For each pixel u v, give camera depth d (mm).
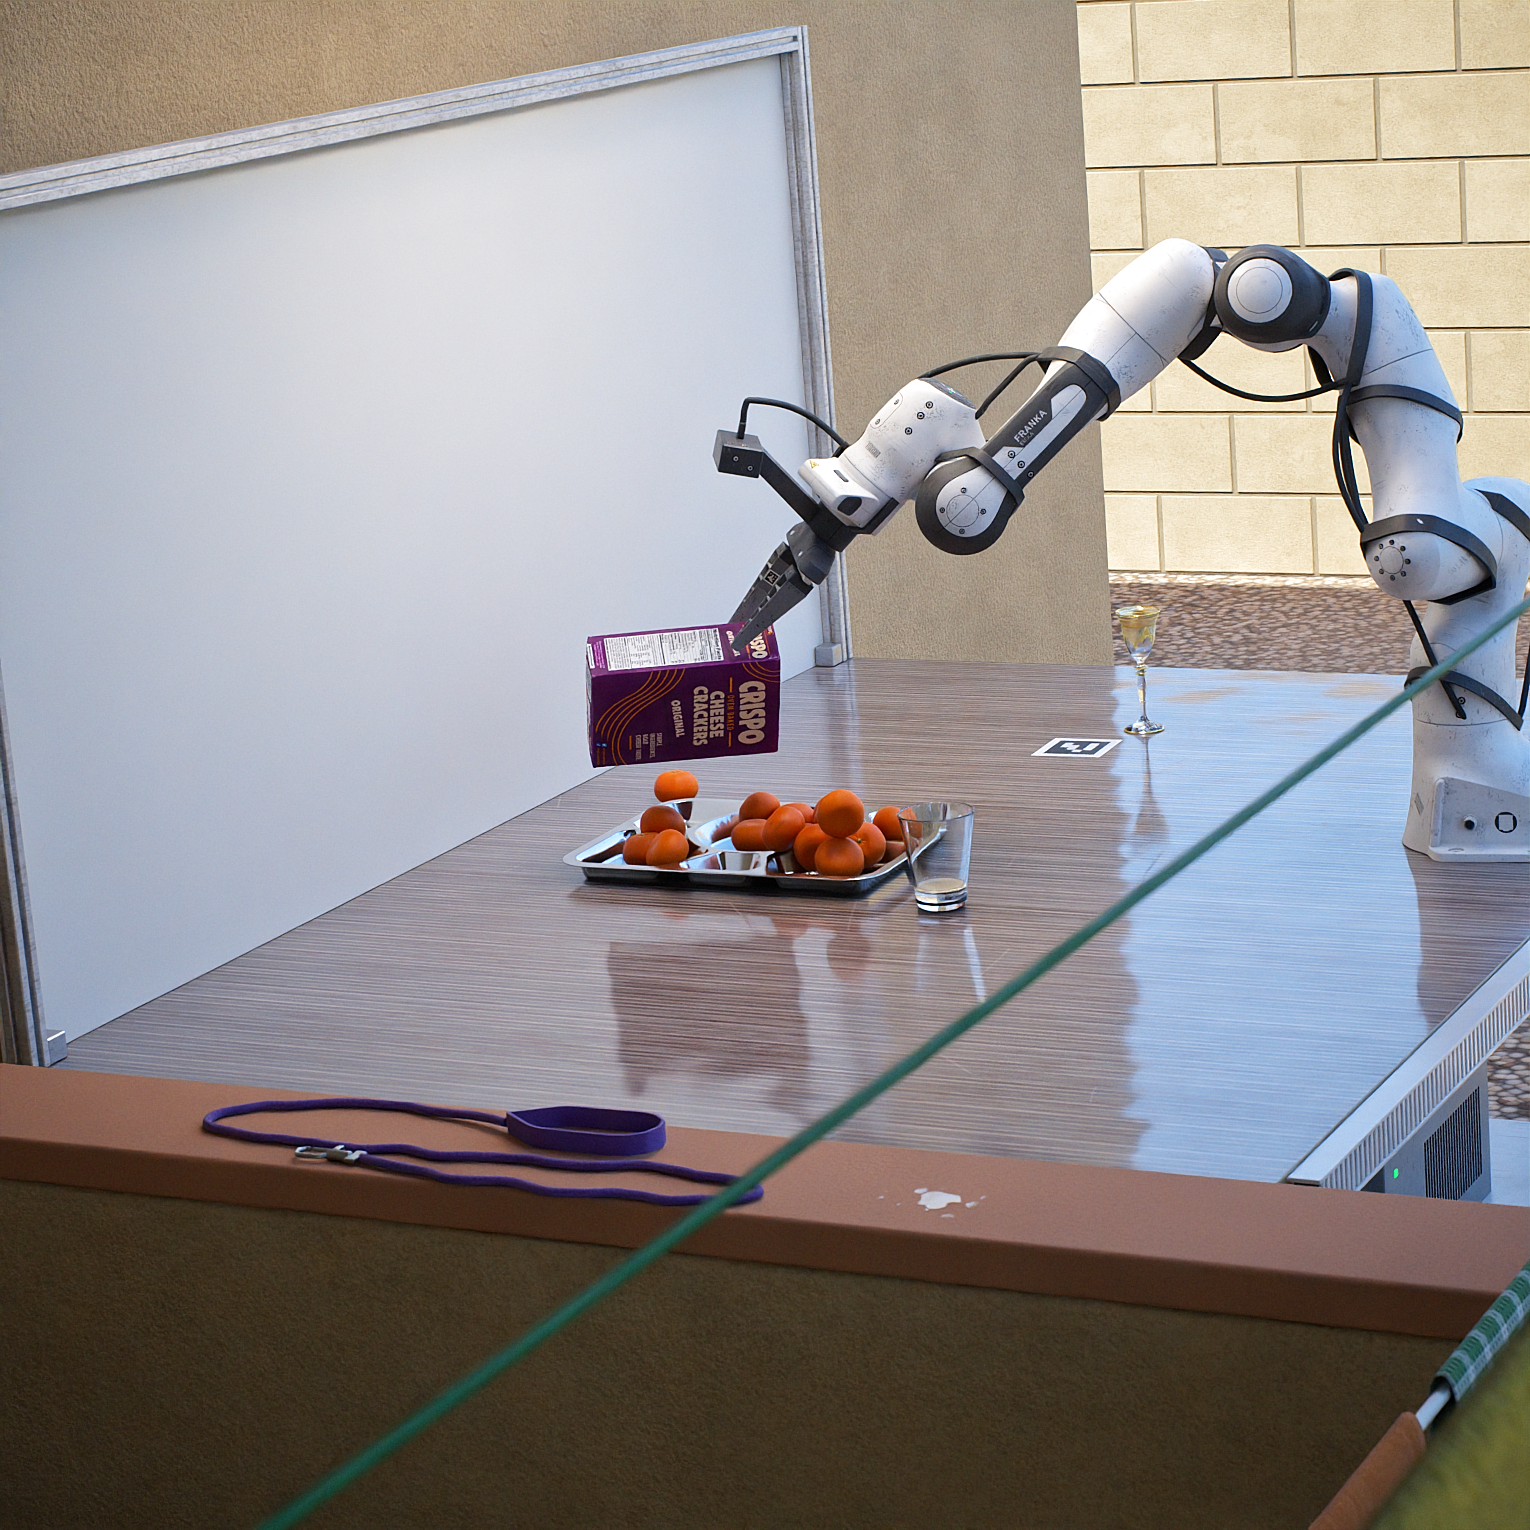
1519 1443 783
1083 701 5096
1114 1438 2998
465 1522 3303
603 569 4896
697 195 5070
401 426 4475
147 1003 4090
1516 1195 4904
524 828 4678
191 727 4140
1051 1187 3105
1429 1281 2855
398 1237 3261
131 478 4030
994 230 6143
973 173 6065
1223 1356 2938
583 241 4819
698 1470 3181
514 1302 3224
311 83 4462
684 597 5085
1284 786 1312
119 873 4040
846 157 5674
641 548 4979
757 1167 985
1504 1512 772
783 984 3983
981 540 4250
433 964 4150
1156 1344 2962
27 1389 3490
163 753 4099
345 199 4355
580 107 4799
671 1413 3180
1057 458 6401
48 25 4037
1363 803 4495
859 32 5695
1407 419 4189
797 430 5348
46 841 3931
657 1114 3296
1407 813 4439
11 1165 3430
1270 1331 2916
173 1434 3425
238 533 4201
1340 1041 3672
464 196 4573
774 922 4205
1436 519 4136
